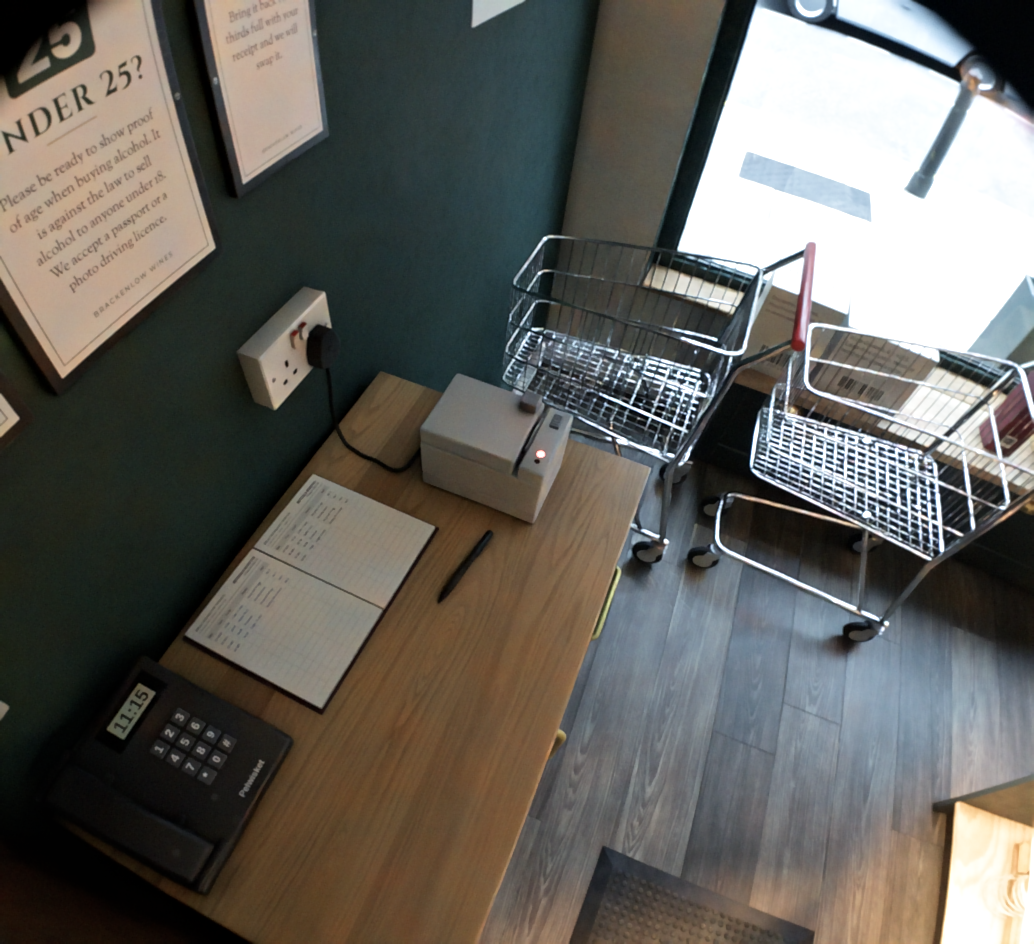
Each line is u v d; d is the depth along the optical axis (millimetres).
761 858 1480
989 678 1803
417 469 917
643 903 1400
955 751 1663
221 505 772
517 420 819
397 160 844
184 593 763
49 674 576
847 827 1532
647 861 1462
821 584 1949
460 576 813
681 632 1816
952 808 1517
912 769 1628
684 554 1970
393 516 854
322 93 616
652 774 1582
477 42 908
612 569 847
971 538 1310
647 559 1906
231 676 722
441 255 1131
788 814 1544
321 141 669
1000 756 1660
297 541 819
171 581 728
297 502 854
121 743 606
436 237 1078
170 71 430
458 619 787
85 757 589
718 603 1880
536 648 774
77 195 407
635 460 2175
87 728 605
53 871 533
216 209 564
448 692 734
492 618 792
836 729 1682
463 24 842
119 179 435
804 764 1621
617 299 2089
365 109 720
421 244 1032
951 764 1641
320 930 584
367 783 669
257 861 614
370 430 952
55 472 504
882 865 1480
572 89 1470
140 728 620
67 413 494
